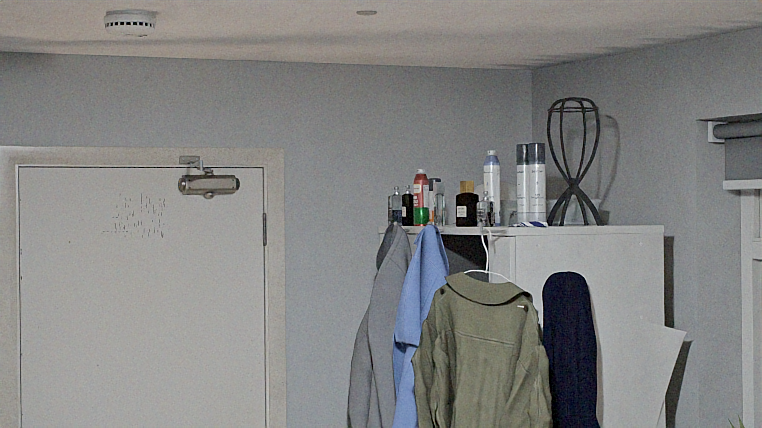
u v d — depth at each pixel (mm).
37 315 4313
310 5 3374
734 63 3965
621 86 4476
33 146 4290
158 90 4457
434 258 4212
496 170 4198
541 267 3946
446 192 4855
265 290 4596
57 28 3748
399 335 4199
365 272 4735
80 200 4365
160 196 4464
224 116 4542
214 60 4530
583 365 3921
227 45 4162
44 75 4317
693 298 4147
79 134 4359
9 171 4262
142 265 4441
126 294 4421
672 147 4233
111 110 4398
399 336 4203
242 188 4571
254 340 4586
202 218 4518
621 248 4050
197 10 3440
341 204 4702
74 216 4358
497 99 4934
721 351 4161
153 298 4455
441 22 3702
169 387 4475
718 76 4030
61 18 3559
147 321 4447
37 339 4313
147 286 4447
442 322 3968
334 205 4692
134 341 4431
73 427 4355
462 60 4641
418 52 4394
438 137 4844
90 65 4373
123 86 4413
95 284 4383
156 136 4454
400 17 3598
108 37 3948
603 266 4026
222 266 4544
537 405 3722
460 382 3883
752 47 3894
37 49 4219
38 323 4314
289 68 4630
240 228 4568
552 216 4227
